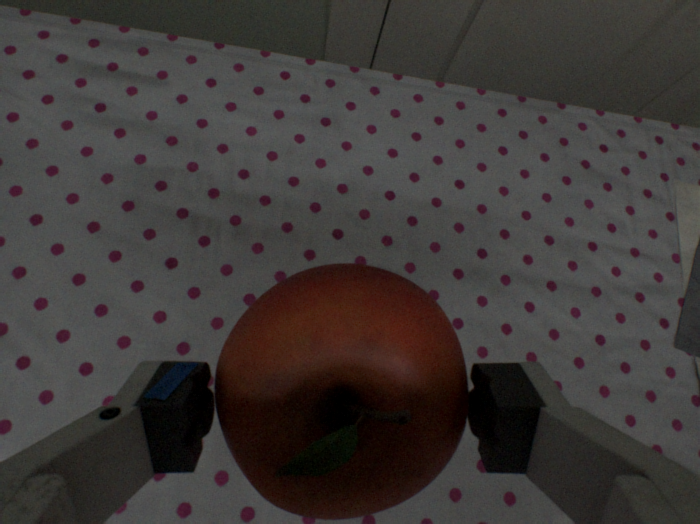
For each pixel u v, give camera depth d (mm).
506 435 87
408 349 86
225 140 369
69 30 378
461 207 382
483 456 93
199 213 348
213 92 380
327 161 377
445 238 371
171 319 322
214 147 366
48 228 328
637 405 353
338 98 396
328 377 88
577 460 79
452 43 647
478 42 650
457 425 91
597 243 391
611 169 416
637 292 382
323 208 364
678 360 369
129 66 376
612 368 359
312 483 87
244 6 621
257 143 372
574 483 80
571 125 425
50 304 313
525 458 90
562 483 83
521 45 642
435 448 88
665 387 361
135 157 354
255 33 666
